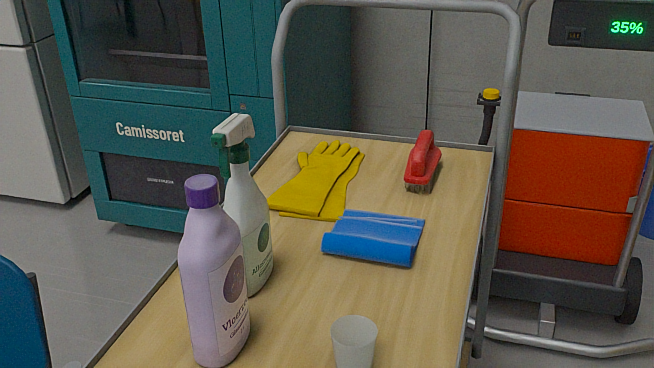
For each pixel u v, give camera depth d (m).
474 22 2.432
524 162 1.767
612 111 1.784
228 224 0.780
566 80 2.434
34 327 0.957
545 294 1.831
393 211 1.151
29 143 2.438
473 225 1.104
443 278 0.978
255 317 0.911
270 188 1.236
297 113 2.014
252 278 0.934
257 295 0.954
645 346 1.778
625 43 1.331
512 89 1.248
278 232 1.101
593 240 1.817
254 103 1.944
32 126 2.392
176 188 2.212
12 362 0.994
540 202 1.811
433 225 1.107
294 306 0.930
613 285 1.767
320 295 0.950
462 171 1.275
